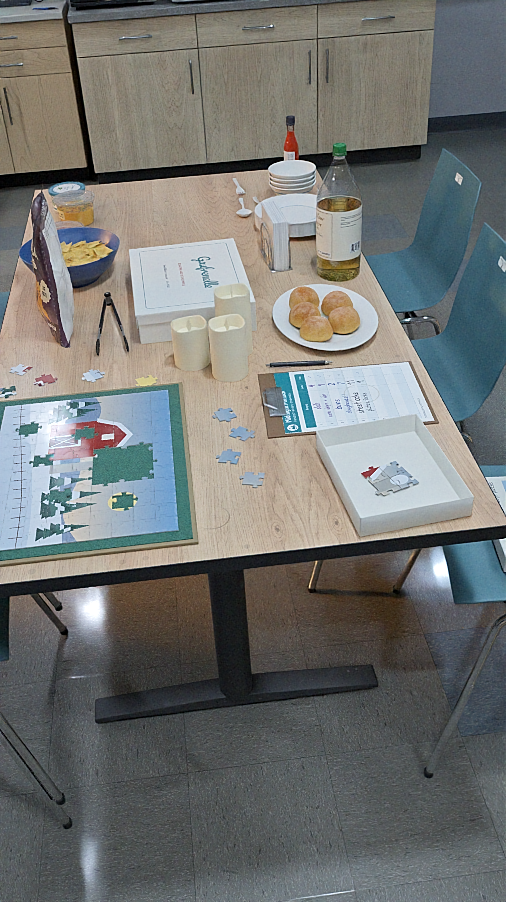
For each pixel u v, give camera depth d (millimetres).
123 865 1747
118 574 1362
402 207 4491
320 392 1732
